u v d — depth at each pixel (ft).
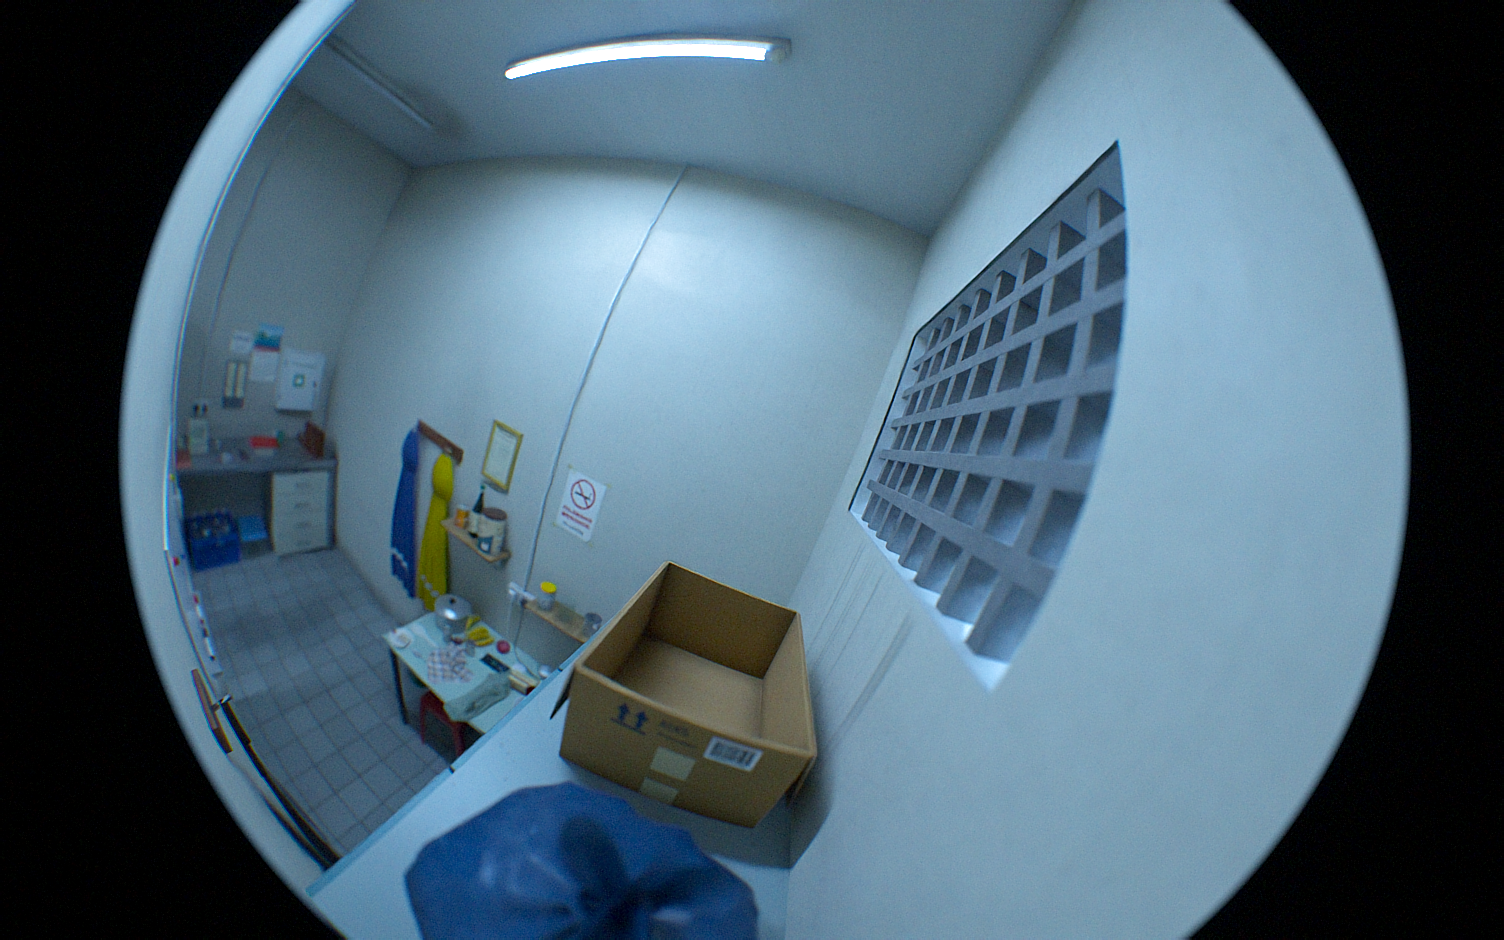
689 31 2.106
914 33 1.580
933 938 0.270
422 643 3.869
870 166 3.571
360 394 5.531
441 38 1.531
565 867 0.444
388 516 5.455
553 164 4.948
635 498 4.879
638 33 2.145
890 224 4.502
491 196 5.084
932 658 1.088
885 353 4.560
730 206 4.689
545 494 4.943
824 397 4.639
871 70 2.164
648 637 2.441
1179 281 0.458
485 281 5.084
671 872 0.446
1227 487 0.301
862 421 4.605
